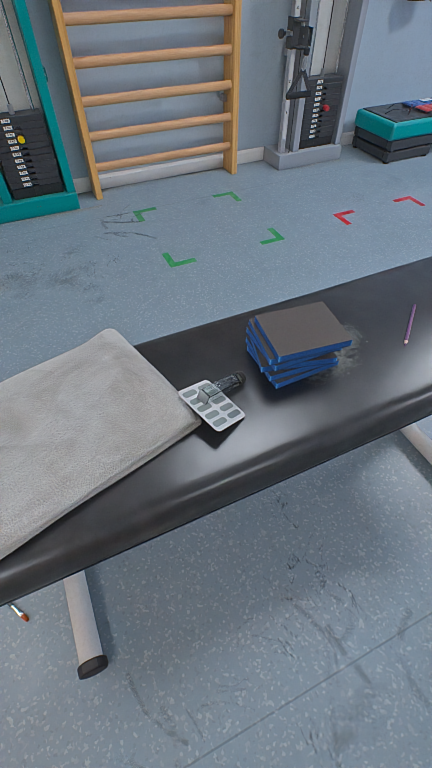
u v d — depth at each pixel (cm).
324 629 81.0
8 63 164.7
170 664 77.2
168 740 69.9
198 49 185.3
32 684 75.1
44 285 159.3
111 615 82.7
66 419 56.8
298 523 95.5
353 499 99.5
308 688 74.7
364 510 97.6
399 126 226.9
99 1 168.1
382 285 82.1
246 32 198.0
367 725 71.3
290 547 91.8
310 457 57.8
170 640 79.8
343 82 220.6
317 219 195.8
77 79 182.7
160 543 92.4
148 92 188.6
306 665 77.1
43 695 74.0
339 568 88.8
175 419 56.0
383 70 241.3
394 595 85.2
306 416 60.0
